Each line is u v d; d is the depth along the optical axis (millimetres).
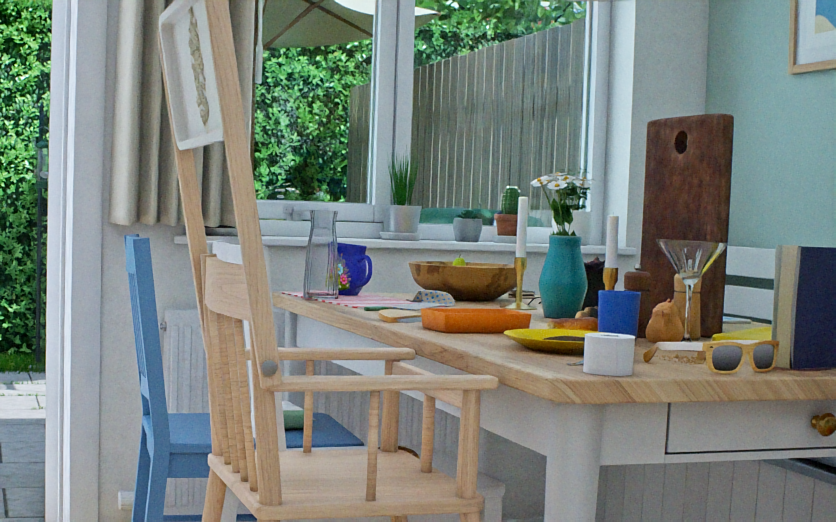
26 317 7417
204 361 3147
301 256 3276
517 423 1763
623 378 1549
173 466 2519
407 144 3464
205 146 3119
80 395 3153
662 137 2275
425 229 3506
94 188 3104
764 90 3256
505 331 1913
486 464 3481
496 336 2057
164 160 3105
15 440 4822
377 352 1970
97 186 3106
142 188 3113
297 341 2969
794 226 3139
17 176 7232
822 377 1624
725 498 2787
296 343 2979
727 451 1676
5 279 7364
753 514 2680
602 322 2008
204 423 2756
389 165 3383
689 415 1643
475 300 2926
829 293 1718
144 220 3100
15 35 7219
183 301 3209
